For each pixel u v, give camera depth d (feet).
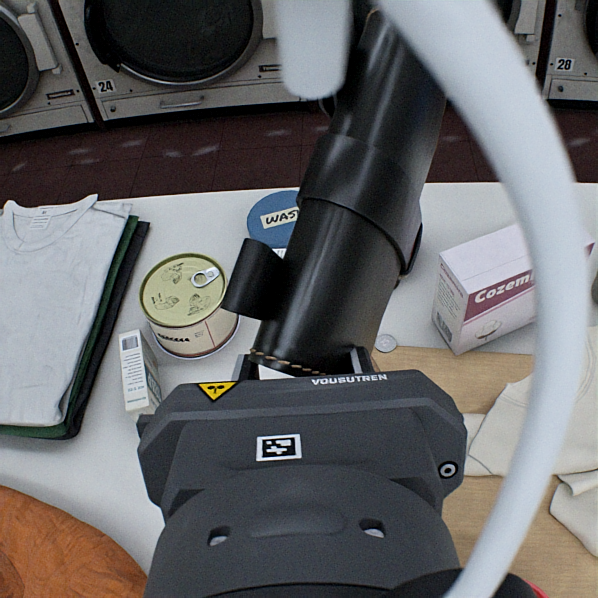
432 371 2.113
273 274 0.862
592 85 6.644
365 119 0.852
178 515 0.491
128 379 2.009
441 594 0.271
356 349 0.936
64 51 6.656
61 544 1.686
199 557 0.410
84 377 2.201
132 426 2.129
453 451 0.694
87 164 7.451
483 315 1.984
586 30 5.877
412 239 1.096
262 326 0.854
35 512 1.788
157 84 6.936
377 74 0.857
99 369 2.286
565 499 1.751
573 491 1.717
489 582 0.203
